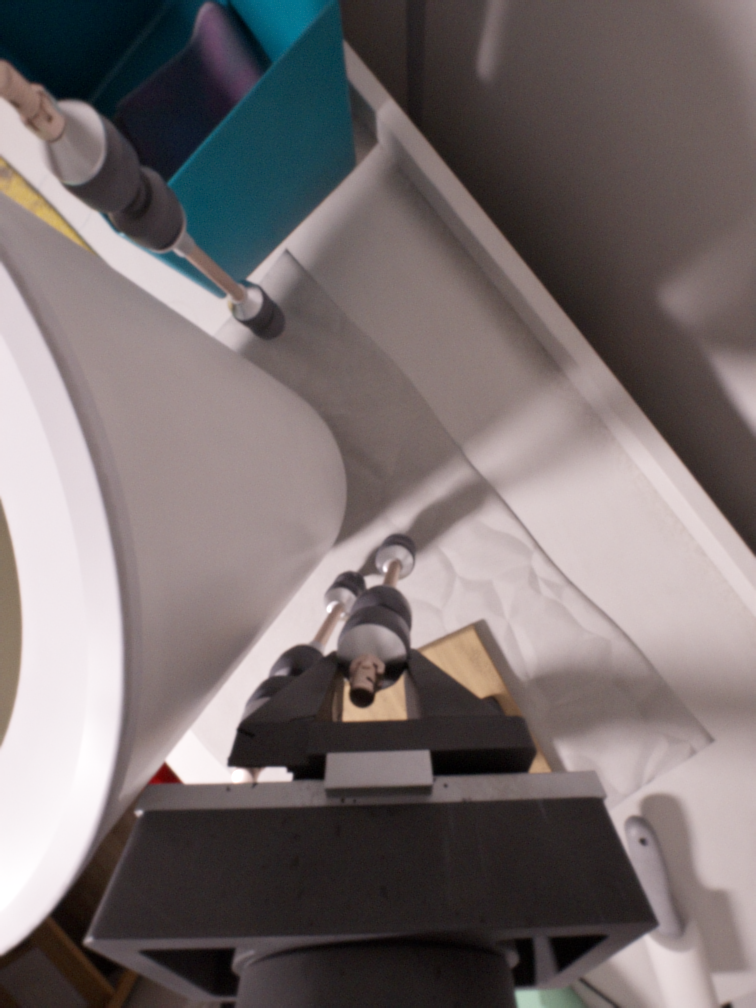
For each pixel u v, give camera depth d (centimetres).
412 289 34.4
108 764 7.2
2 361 6.5
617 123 28.3
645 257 34.3
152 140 34.5
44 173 37.4
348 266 34.9
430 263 34.0
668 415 47.1
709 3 19.8
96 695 7.0
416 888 6.4
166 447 8.6
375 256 34.5
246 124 23.5
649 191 29.8
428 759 7.8
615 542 34.9
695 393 40.6
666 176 27.9
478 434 35.3
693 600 34.7
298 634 40.1
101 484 6.5
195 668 9.9
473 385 34.8
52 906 7.9
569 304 48.8
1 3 28.1
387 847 6.9
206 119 33.9
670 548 34.4
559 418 34.2
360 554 38.1
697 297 32.6
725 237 27.3
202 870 6.7
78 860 7.6
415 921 6.1
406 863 6.7
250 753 8.4
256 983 6.4
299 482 18.4
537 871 6.6
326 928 6.0
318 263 35.2
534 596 36.4
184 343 11.9
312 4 23.4
